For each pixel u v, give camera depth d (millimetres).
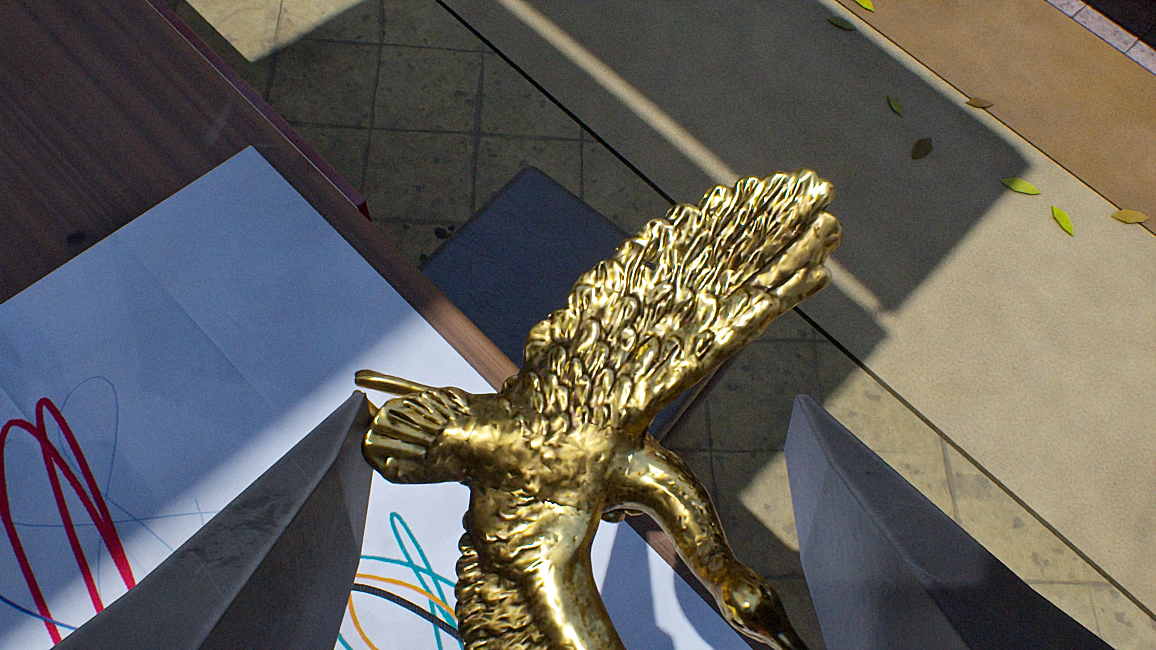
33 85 285
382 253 270
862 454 94
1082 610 1009
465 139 1218
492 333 752
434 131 1219
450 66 1272
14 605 216
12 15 297
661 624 229
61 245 262
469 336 261
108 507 229
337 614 98
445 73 1266
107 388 243
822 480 95
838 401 1096
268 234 268
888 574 81
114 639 69
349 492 99
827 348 1127
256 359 250
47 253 260
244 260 264
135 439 237
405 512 235
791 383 1101
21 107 281
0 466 231
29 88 285
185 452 237
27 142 276
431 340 258
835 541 93
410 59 1271
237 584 75
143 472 233
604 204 1192
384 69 1258
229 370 248
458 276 773
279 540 81
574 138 1236
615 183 1209
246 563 77
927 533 82
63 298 253
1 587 218
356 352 254
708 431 1062
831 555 94
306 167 282
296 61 1250
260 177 277
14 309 250
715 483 1035
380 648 220
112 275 257
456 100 1246
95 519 227
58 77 288
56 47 293
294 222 271
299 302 259
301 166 282
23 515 226
